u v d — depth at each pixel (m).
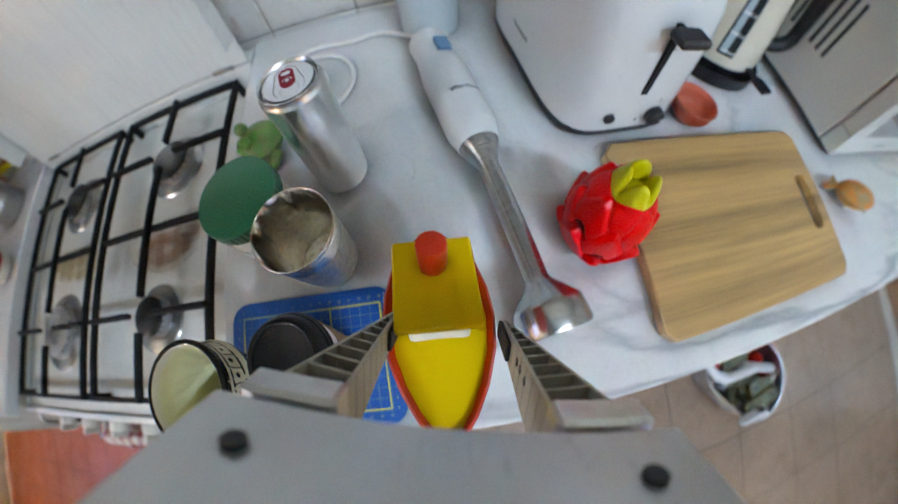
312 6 0.432
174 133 0.479
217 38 0.350
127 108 0.433
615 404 0.079
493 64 0.392
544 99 0.343
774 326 0.270
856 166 0.313
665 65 0.244
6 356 0.333
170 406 0.200
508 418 0.276
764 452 0.911
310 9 0.437
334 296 0.317
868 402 0.860
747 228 0.289
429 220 0.335
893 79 0.174
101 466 1.079
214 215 0.278
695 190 0.306
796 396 0.953
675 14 0.191
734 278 0.276
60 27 0.254
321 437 0.060
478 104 0.310
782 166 0.307
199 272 0.395
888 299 0.980
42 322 0.399
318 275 0.264
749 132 0.341
